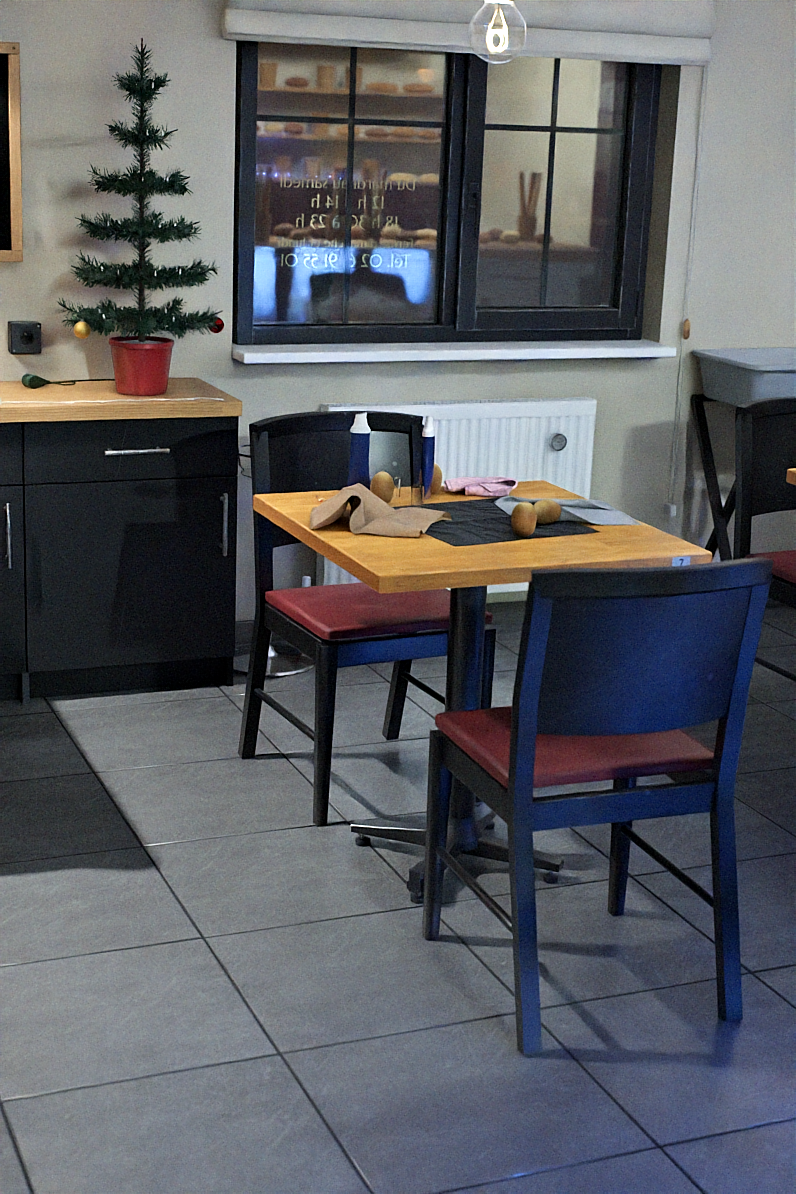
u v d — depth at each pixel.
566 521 3.652
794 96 5.536
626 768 3.119
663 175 5.492
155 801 4.081
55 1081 2.905
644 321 5.655
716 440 5.757
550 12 5.055
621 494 5.672
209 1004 3.174
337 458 4.264
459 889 3.686
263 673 4.264
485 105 5.186
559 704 2.968
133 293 4.899
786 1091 2.968
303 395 5.169
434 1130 2.811
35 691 4.740
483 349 5.241
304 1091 2.909
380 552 3.338
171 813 4.016
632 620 2.913
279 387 5.134
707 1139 2.818
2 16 4.580
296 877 3.710
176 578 4.742
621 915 3.597
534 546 3.434
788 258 5.681
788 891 3.742
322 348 5.117
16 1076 2.915
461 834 3.750
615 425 5.597
